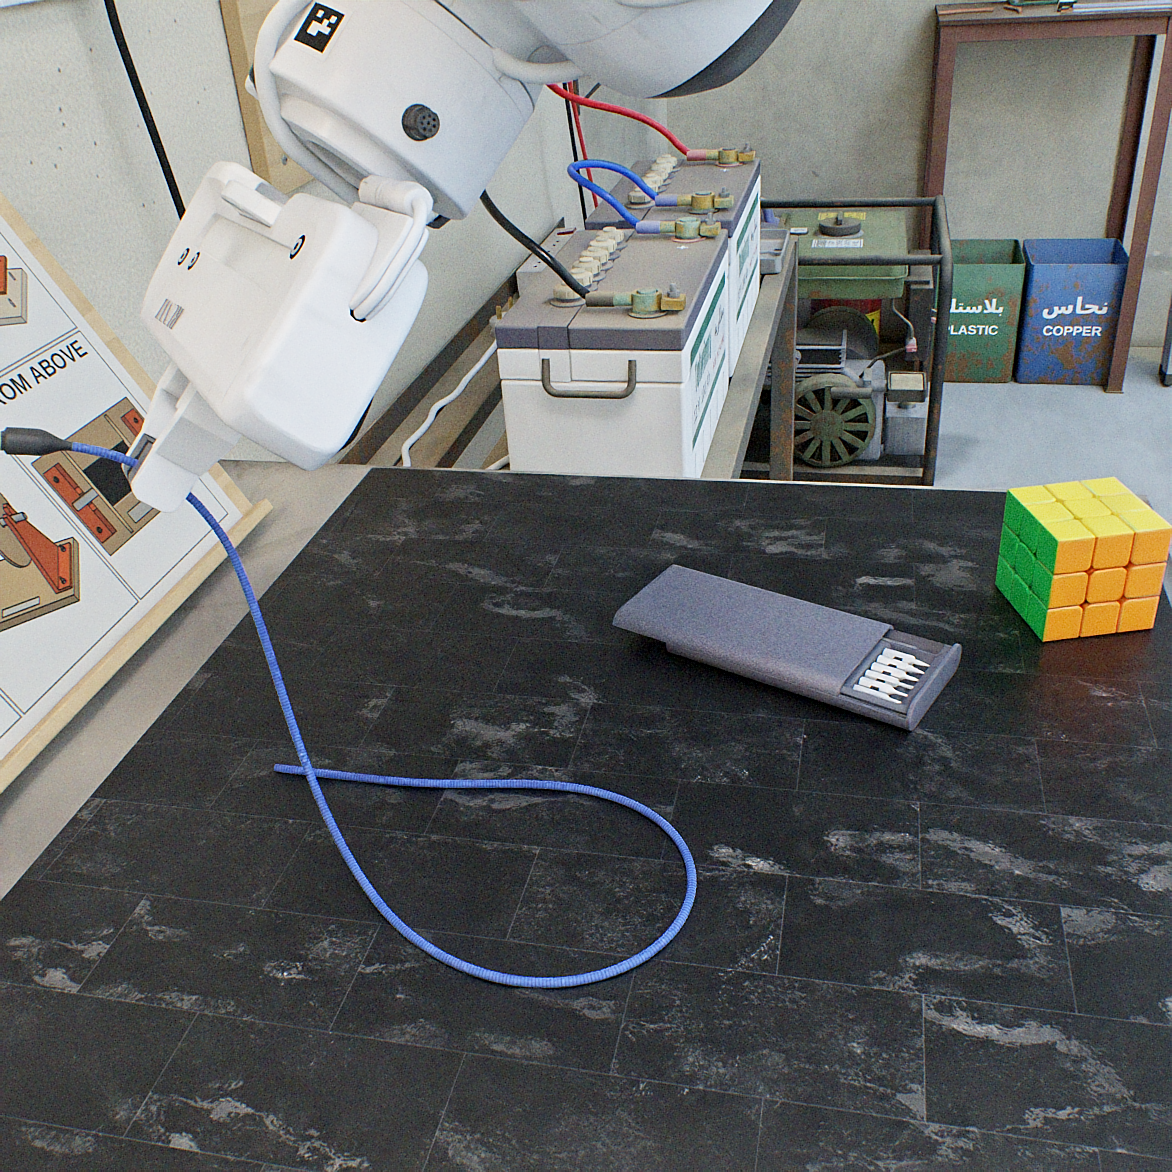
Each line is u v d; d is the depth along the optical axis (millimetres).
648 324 1052
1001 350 2930
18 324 634
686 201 1380
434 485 772
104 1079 395
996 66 2866
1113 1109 362
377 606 646
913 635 566
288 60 389
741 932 432
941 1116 364
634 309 1073
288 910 456
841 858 461
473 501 748
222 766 535
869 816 480
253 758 538
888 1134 360
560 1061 390
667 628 581
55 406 633
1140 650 565
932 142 2684
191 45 959
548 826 487
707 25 338
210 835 495
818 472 2510
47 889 474
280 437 350
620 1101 376
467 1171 358
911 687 534
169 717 570
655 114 2929
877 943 423
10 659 551
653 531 699
